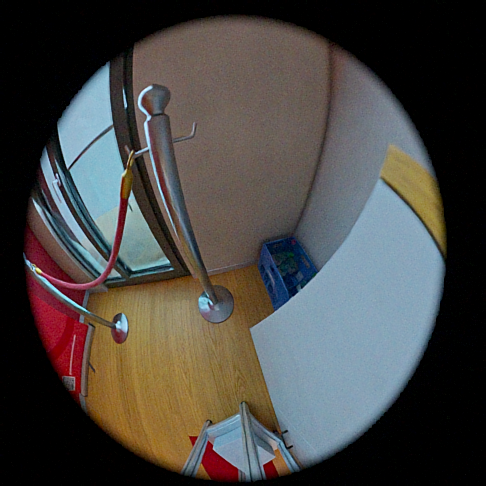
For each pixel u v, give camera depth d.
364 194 0.257
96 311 0.541
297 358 0.141
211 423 0.220
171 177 0.179
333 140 0.300
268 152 0.399
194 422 0.215
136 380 0.316
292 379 0.148
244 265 0.977
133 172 0.296
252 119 0.288
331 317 0.083
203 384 0.429
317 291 0.106
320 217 0.569
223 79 0.152
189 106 0.206
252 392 0.399
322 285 0.098
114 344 0.432
